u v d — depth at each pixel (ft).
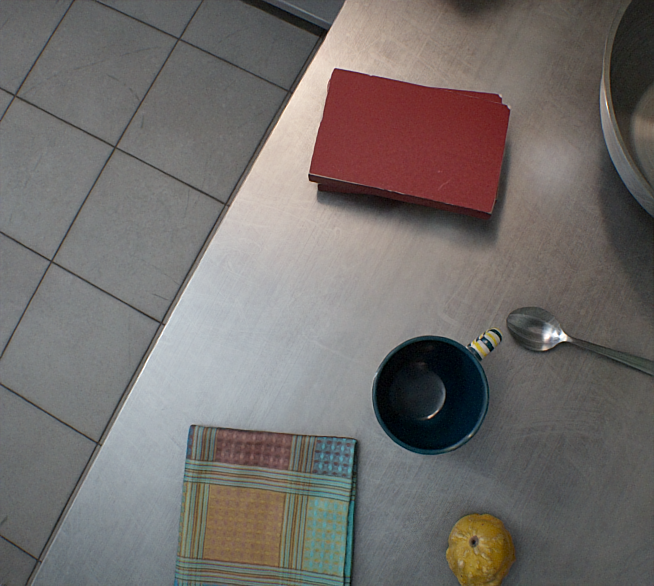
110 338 5.134
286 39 5.363
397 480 2.229
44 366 5.127
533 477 2.215
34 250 5.234
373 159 2.180
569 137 2.342
